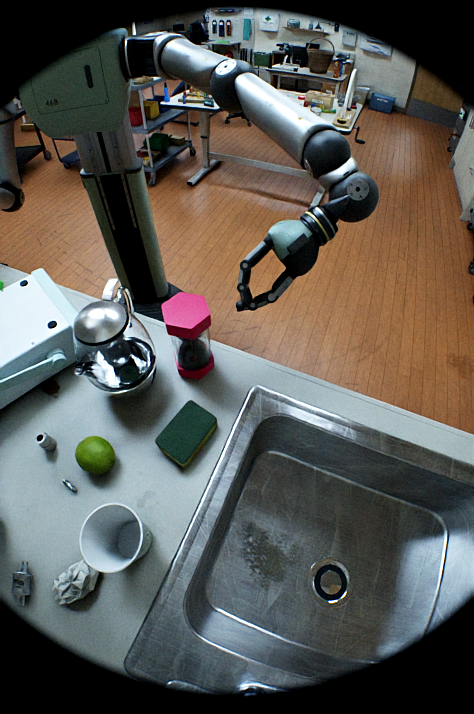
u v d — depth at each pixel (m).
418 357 1.713
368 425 0.536
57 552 0.409
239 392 0.571
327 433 0.532
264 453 0.671
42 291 0.586
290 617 0.494
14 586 0.352
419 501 0.589
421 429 0.531
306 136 0.422
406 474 0.528
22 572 0.374
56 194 2.763
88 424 0.528
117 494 0.463
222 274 2.089
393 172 3.162
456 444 0.514
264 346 1.740
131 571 0.401
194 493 0.468
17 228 2.435
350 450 0.544
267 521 0.593
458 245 2.391
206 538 0.429
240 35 4.707
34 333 0.521
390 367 1.671
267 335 1.787
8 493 0.452
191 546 0.422
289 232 0.440
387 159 3.377
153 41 0.598
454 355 1.726
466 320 1.893
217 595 0.516
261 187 2.815
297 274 0.466
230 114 4.029
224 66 0.495
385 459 0.518
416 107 4.592
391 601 0.503
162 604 0.376
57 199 2.704
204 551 0.420
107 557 0.365
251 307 0.498
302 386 0.580
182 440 0.484
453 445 0.513
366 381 1.617
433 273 2.157
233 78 0.493
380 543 0.566
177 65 0.577
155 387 0.574
